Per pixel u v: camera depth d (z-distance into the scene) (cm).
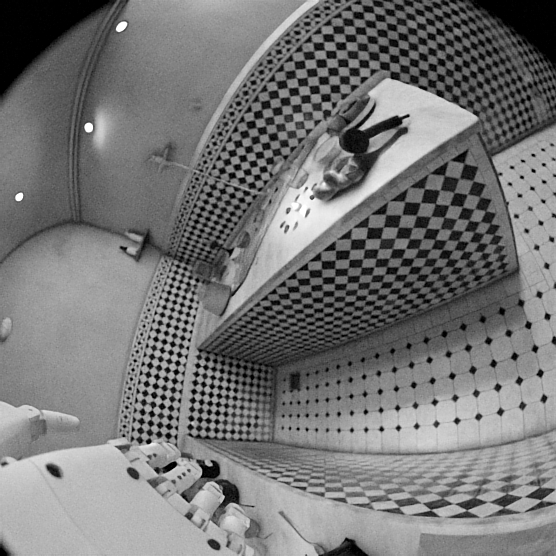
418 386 100.2
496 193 40.6
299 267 82.2
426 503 29.3
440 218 54.9
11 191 47.0
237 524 8.3
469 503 22.6
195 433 150.0
